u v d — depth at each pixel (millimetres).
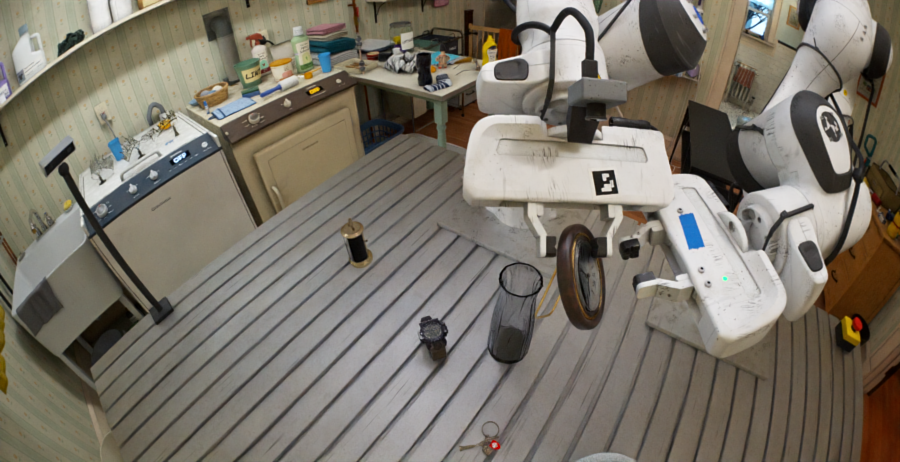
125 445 435
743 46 3666
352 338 667
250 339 655
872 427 847
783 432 444
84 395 1047
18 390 488
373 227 904
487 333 675
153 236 1142
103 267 1047
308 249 848
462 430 536
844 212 209
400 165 1118
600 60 290
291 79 1556
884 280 1024
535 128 292
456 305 740
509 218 872
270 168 1512
